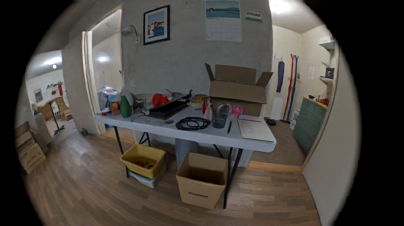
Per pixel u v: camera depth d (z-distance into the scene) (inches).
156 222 27.93
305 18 26.40
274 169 44.64
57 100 102.70
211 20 26.21
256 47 26.61
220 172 35.33
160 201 35.11
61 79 136.92
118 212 28.81
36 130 38.69
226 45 29.64
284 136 70.90
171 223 28.03
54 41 32.10
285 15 36.76
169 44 34.64
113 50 97.64
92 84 60.54
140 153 44.08
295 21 37.09
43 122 47.73
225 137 18.12
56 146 56.62
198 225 27.48
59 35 33.45
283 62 71.56
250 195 35.30
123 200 33.50
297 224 19.14
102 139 69.52
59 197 24.77
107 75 116.76
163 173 46.19
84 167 44.51
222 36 28.22
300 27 40.76
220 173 35.52
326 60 31.76
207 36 29.62
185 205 34.06
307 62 55.44
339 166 15.74
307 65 56.56
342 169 13.91
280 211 26.26
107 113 29.25
